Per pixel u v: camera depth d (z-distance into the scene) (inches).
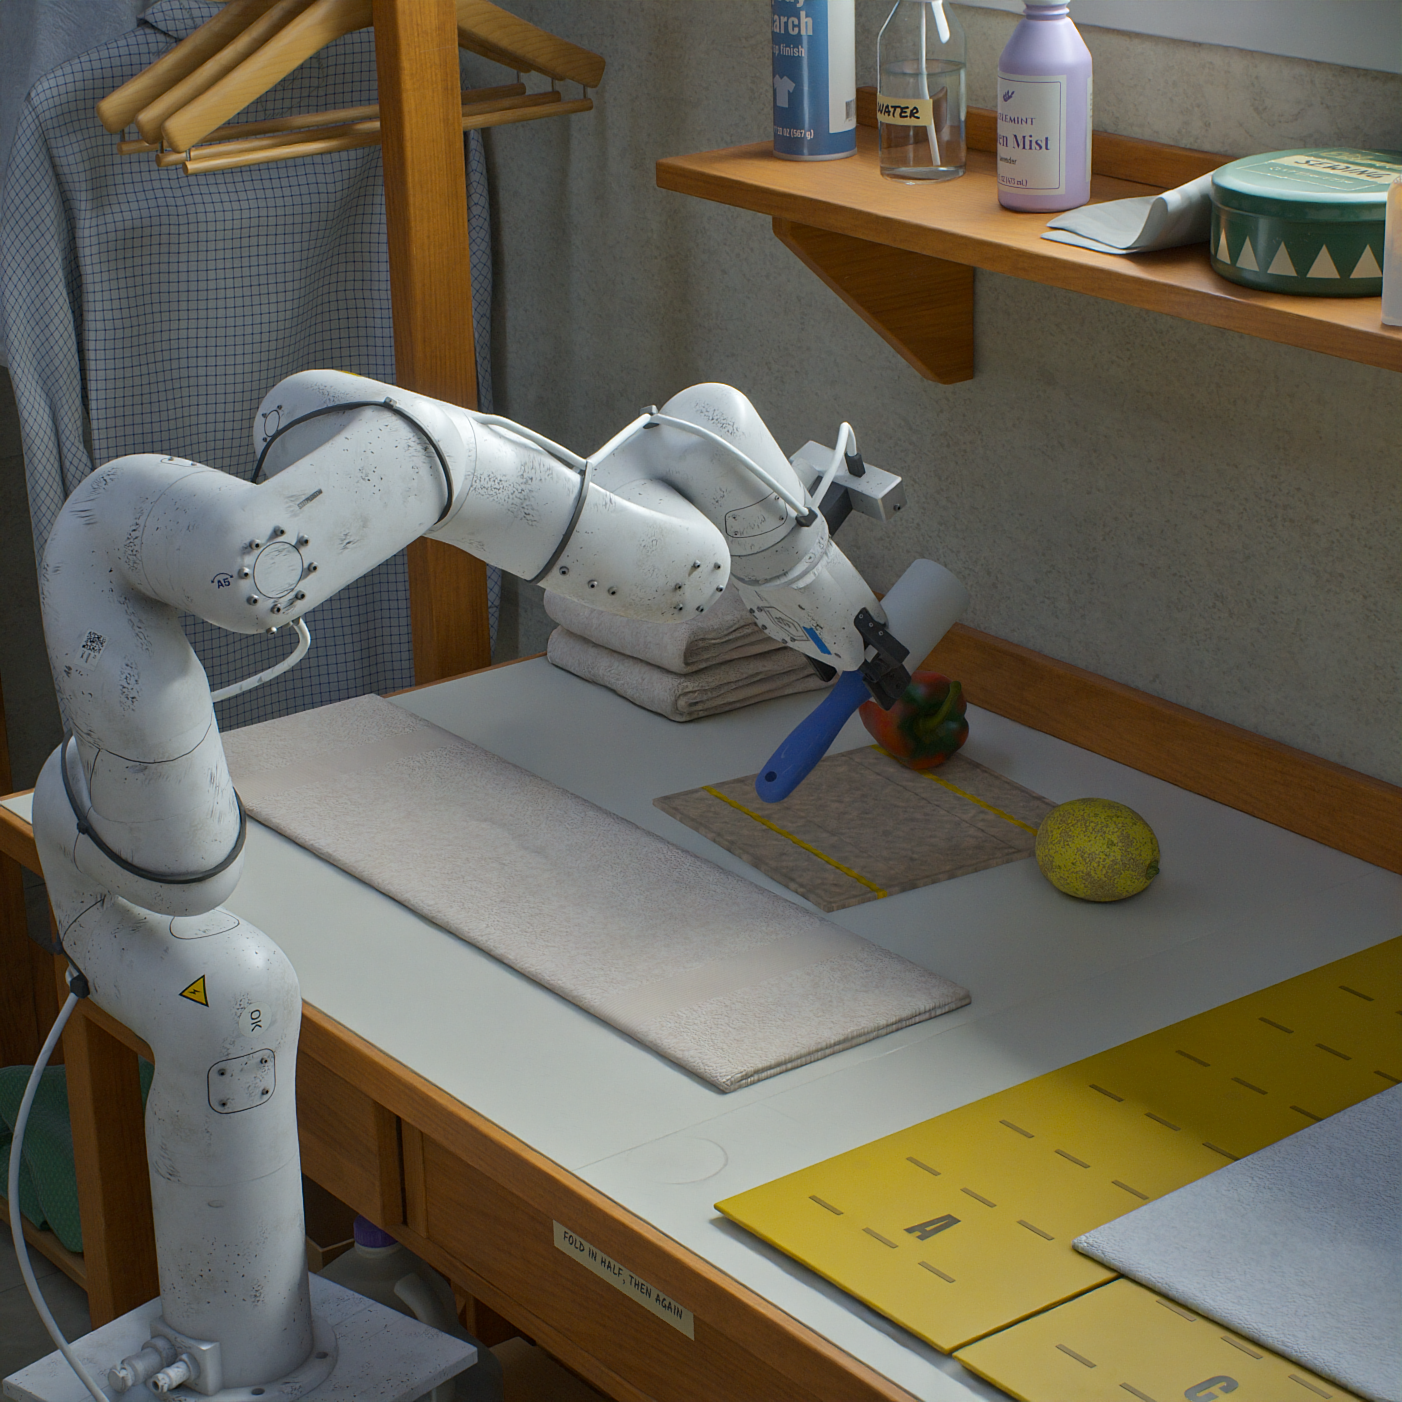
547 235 125.17
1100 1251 75.38
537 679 113.26
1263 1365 71.16
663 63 116.85
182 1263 84.03
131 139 118.36
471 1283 89.00
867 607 92.38
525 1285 86.78
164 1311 85.38
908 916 94.16
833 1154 81.16
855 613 92.09
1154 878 96.17
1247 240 85.28
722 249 116.55
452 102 111.39
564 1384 118.31
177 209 119.36
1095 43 99.33
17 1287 146.71
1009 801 101.48
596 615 110.58
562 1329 85.72
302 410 79.60
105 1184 107.46
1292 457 96.67
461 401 114.71
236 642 125.74
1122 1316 73.15
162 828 79.39
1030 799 101.59
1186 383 99.49
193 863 79.97
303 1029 89.58
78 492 79.41
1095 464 103.54
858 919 94.06
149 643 78.61
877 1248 76.17
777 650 110.84
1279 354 96.16
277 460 80.20
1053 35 93.47
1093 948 91.82
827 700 95.95
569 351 125.77
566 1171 80.89
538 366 127.73
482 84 126.37
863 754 105.47
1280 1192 77.69
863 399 112.10
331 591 77.85
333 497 76.97
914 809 101.08
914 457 110.62
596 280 123.24
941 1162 79.89
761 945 91.57
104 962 83.51
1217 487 99.44
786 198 98.74
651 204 119.35
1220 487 99.33
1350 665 96.71
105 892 84.23
